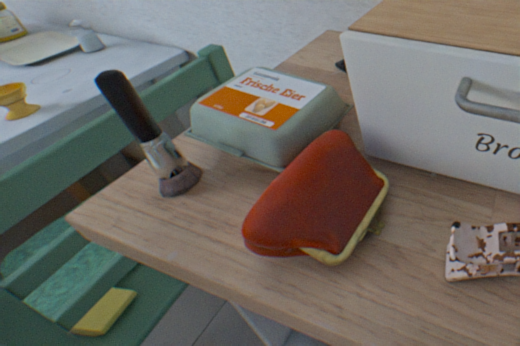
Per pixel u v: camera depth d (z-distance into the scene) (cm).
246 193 32.4
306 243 24.9
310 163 28.8
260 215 24.8
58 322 42.0
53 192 39.9
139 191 32.6
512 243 26.8
